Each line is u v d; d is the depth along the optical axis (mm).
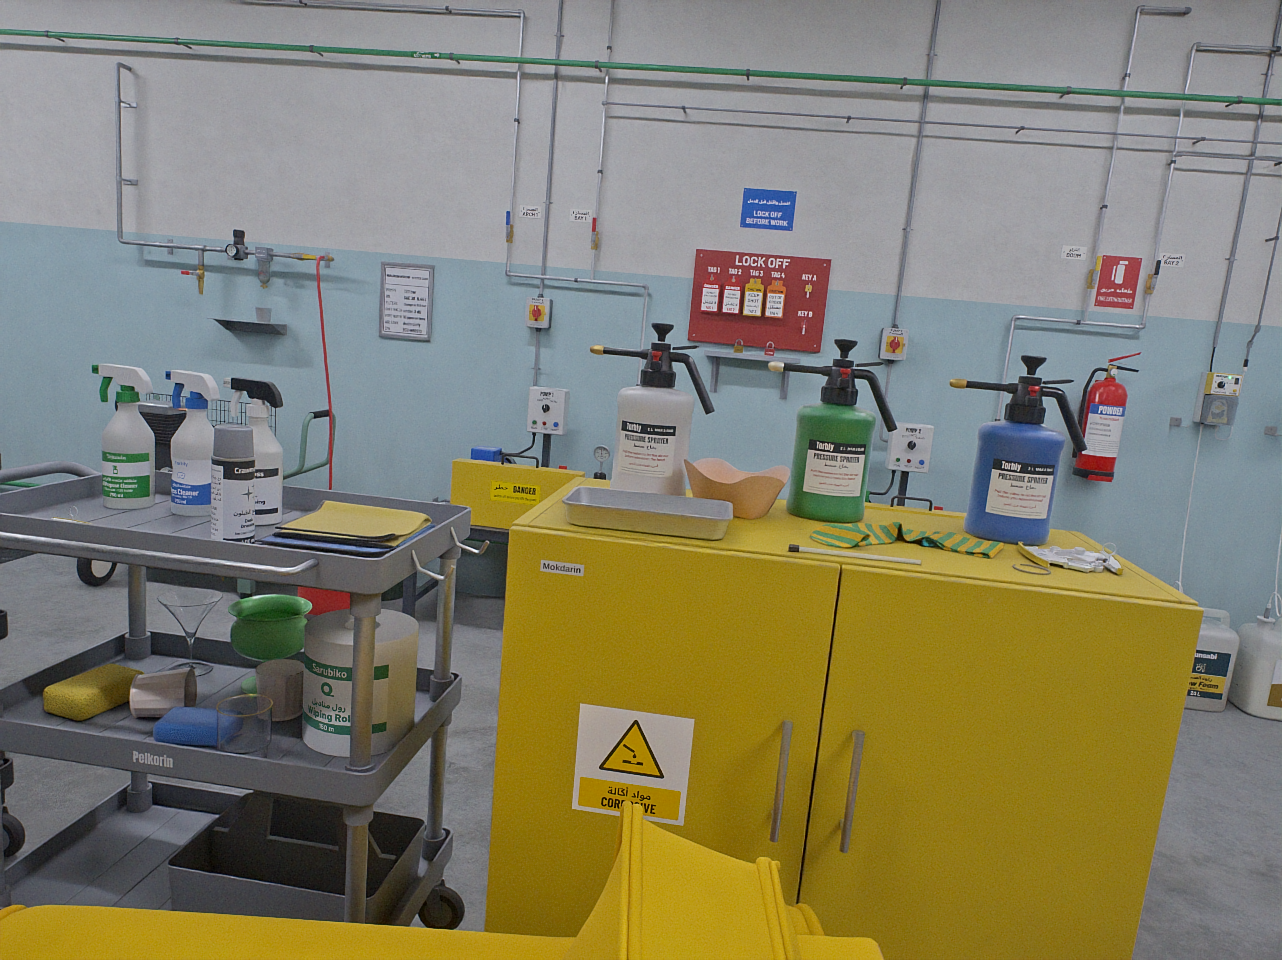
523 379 3872
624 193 3687
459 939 1019
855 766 1139
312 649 1462
